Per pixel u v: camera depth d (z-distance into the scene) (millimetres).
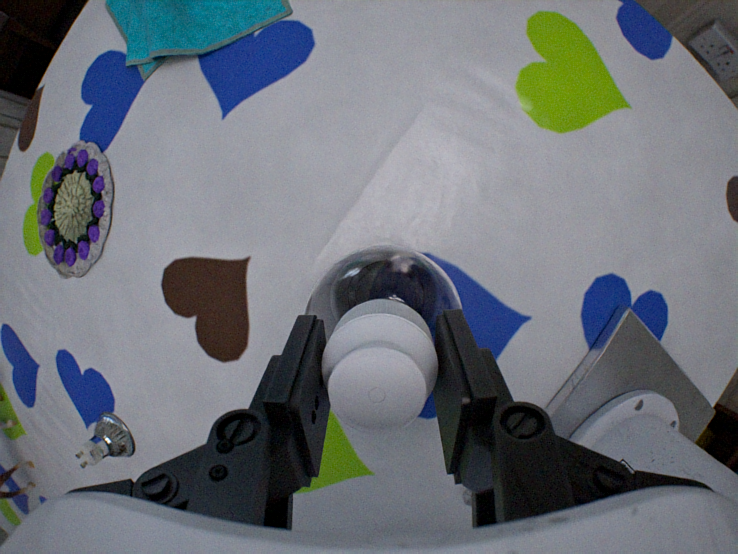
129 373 229
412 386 73
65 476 263
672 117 167
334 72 192
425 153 192
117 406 235
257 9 190
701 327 178
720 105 157
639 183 177
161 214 212
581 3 166
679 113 165
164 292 217
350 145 196
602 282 187
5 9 694
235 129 202
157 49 179
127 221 216
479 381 65
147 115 207
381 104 192
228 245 209
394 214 197
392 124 192
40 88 218
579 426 183
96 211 210
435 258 197
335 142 196
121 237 218
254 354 214
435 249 197
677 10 426
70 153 214
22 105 716
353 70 191
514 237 191
